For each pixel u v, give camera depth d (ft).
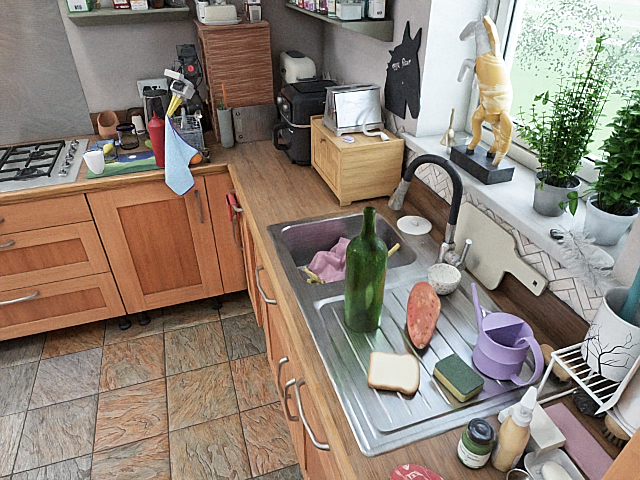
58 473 5.452
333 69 7.110
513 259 3.633
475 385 2.951
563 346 3.298
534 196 3.541
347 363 3.256
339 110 5.114
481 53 3.754
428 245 4.518
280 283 4.021
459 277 3.839
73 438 5.863
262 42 6.356
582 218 3.471
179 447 5.772
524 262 3.543
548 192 3.366
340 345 3.406
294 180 5.814
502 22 4.265
